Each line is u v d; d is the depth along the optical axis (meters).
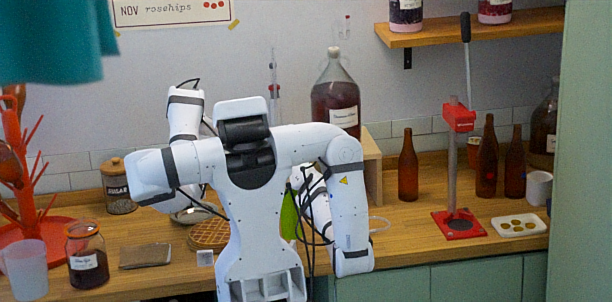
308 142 2.073
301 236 2.746
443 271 2.696
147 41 2.881
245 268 2.092
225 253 2.136
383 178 3.123
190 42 2.906
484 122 3.196
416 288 2.702
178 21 2.872
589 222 2.301
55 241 2.774
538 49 3.132
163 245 2.727
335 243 2.147
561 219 2.472
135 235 2.810
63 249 2.727
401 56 3.052
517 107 3.196
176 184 2.002
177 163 1.981
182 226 2.852
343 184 2.089
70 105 2.918
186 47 2.910
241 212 2.054
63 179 3.002
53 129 2.939
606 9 2.096
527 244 2.686
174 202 2.115
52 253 2.706
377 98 3.096
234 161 2.045
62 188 3.014
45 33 0.982
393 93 3.100
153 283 2.534
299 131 2.079
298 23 2.944
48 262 2.618
